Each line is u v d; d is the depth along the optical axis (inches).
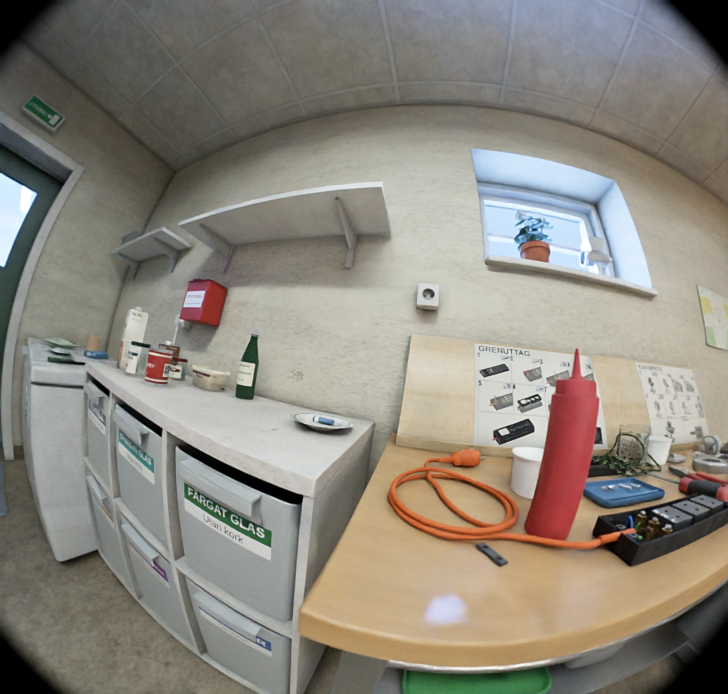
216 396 23.51
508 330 24.73
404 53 24.12
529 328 24.09
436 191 30.27
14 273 19.40
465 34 17.28
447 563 5.26
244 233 32.92
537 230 26.76
